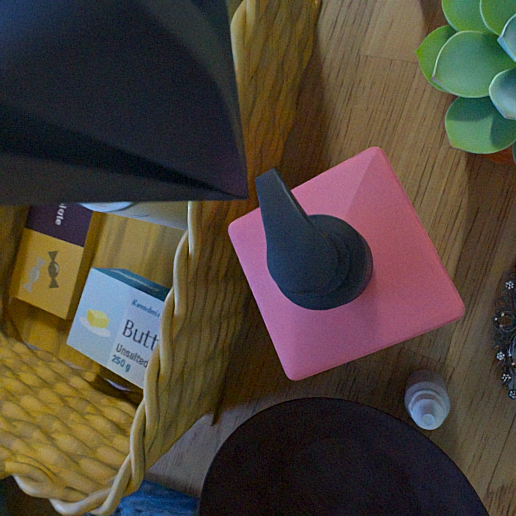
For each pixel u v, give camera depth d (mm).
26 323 395
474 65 189
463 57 189
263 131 256
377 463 280
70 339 324
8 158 54
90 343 316
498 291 262
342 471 287
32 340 391
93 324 317
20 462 233
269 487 300
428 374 256
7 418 276
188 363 236
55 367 361
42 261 376
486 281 265
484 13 182
